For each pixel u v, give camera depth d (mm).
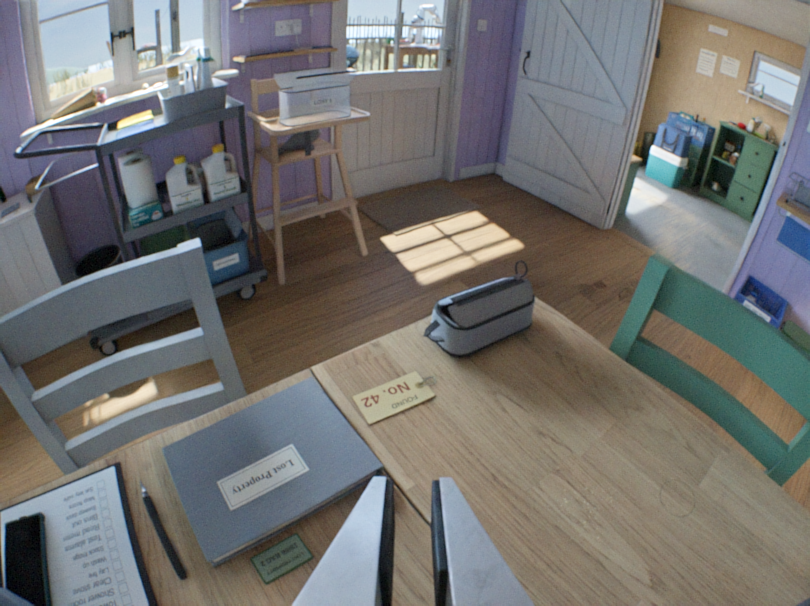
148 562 305
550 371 589
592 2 1968
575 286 2115
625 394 561
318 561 351
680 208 3284
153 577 294
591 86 2272
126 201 1490
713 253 2658
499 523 403
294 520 380
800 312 1714
